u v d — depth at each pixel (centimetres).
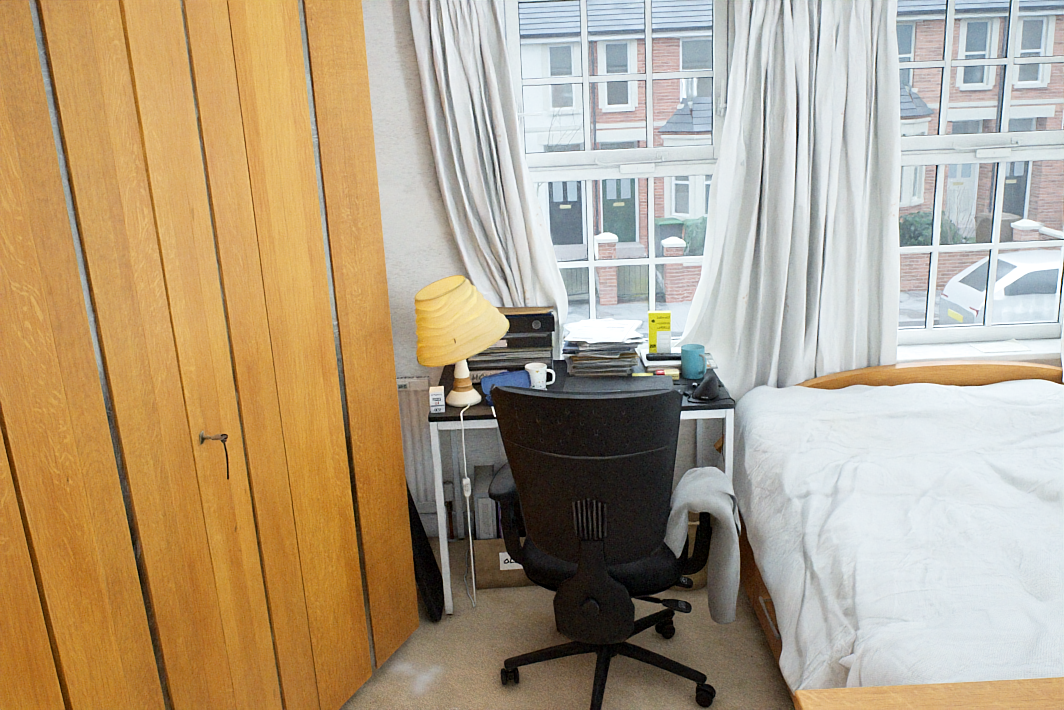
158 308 156.3
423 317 293.3
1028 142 349.4
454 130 325.6
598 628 245.6
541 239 334.8
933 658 159.4
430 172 336.2
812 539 246.6
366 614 273.8
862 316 343.7
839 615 219.3
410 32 322.5
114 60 143.5
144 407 149.9
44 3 124.1
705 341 358.9
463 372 304.8
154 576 151.0
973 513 241.4
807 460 282.9
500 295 347.7
